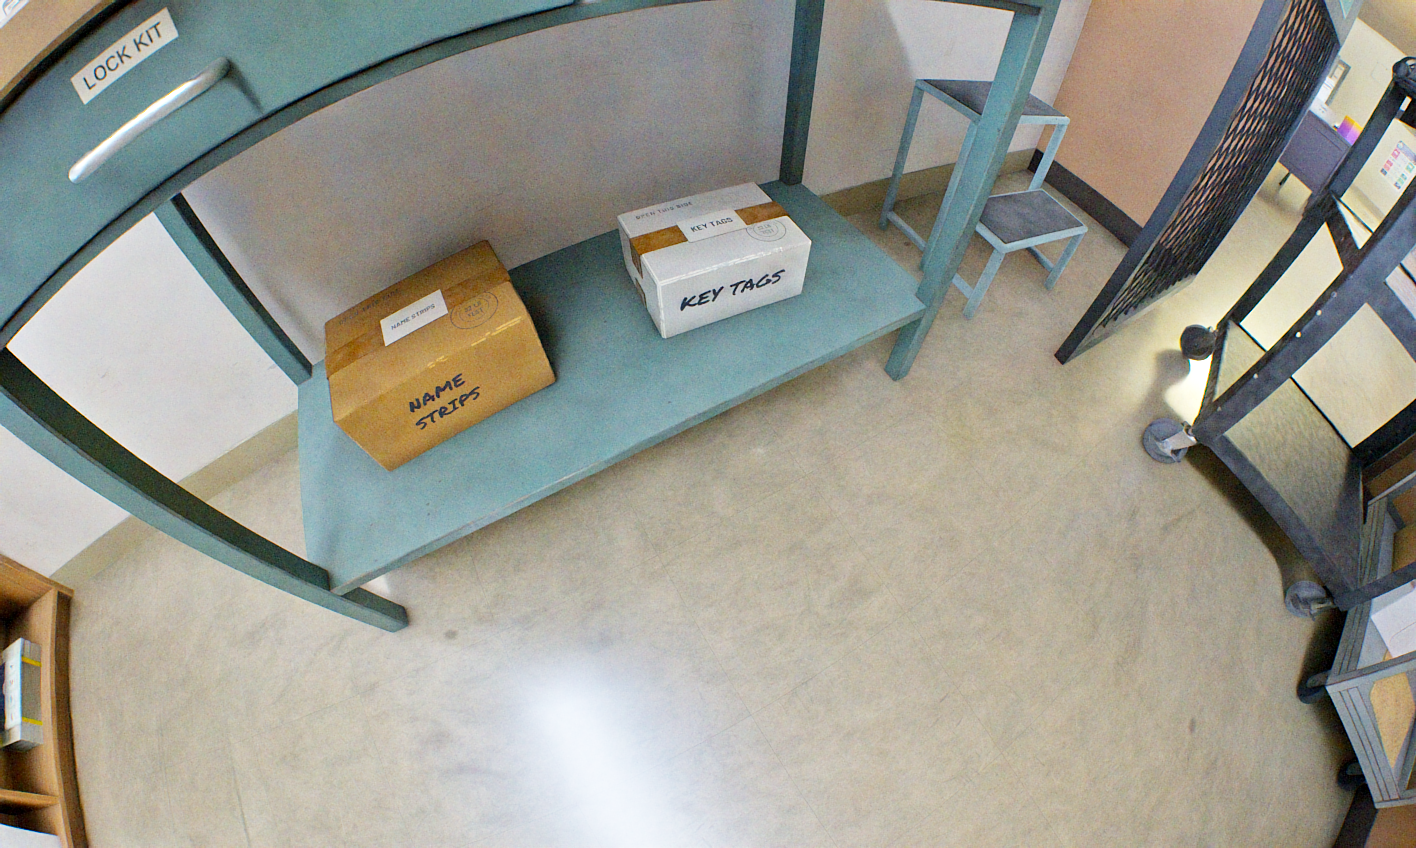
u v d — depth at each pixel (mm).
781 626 758
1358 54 2563
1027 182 1557
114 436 567
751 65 840
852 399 997
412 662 698
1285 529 637
